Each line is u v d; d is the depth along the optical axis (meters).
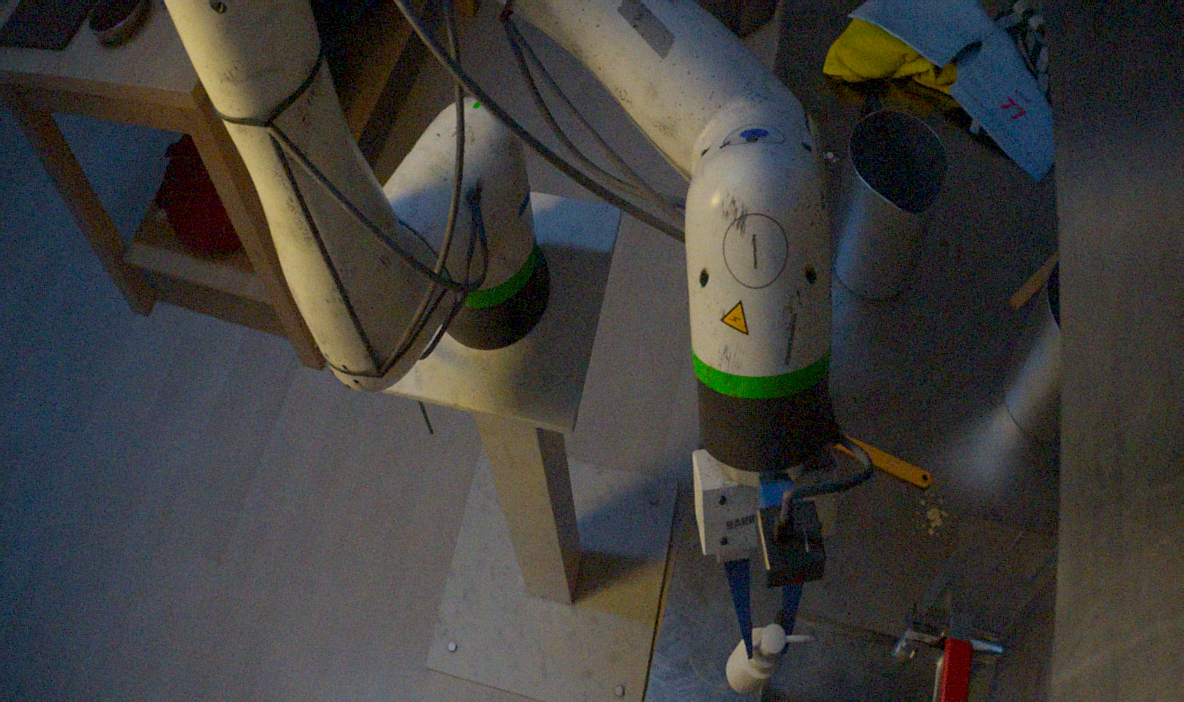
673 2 0.669
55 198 2.526
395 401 2.140
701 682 0.928
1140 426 0.168
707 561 0.987
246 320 2.268
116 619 1.909
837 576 0.971
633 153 2.451
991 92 1.255
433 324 0.924
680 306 2.223
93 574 1.961
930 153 1.049
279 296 1.958
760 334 0.588
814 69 1.317
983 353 1.087
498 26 2.713
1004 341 1.093
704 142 0.663
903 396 1.066
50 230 2.467
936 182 1.050
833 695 0.911
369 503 2.024
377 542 1.981
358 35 2.440
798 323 0.588
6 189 2.569
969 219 1.181
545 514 1.547
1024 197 1.196
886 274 1.078
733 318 0.590
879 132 1.070
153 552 1.984
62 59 1.516
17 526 2.022
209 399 2.166
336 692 1.831
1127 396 0.178
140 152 2.580
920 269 1.147
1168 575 0.143
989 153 1.234
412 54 2.679
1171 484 0.148
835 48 1.288
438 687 1.831
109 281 2.358
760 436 0.619
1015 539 0.719
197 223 2.004
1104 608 0.170
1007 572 0.766
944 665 0.627
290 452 2.090
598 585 1.905
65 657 1.866
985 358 1.084
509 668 1.832
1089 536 0.187
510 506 1.558
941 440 1.037
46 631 1.895
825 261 0.590
